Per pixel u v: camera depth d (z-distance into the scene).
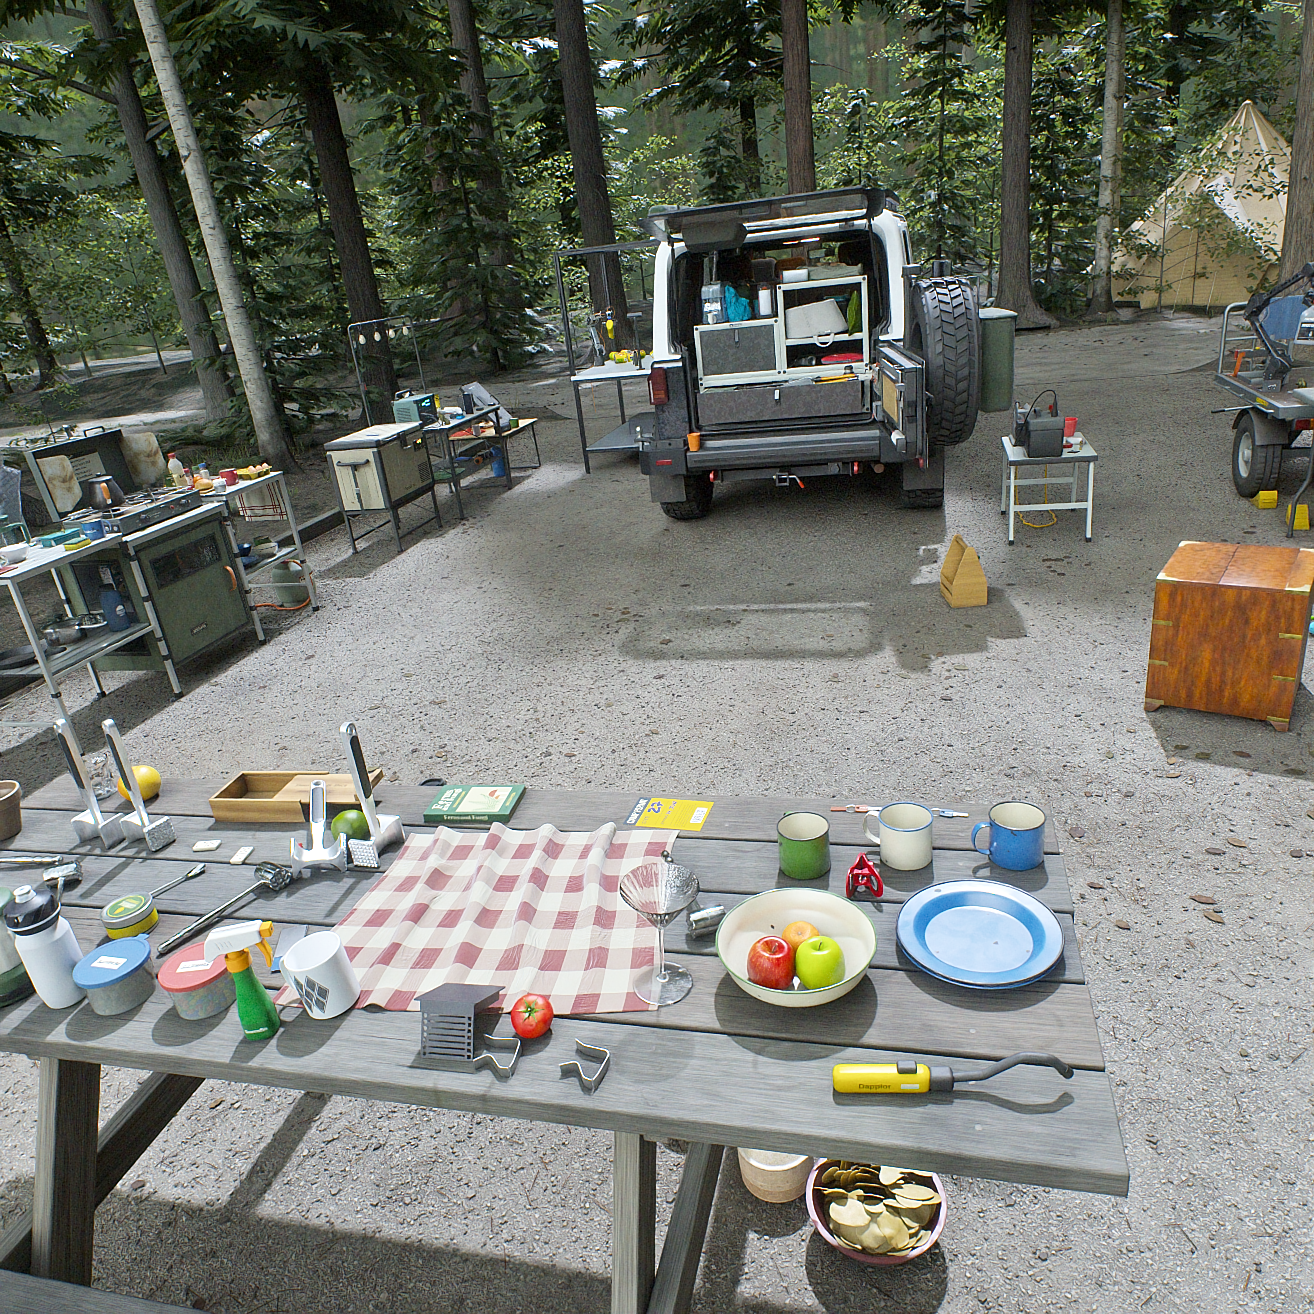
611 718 3.982
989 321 4.554
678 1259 1.385
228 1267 1.895
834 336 5.593
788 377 5.748
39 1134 1.562
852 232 5.315
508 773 3.641
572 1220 1.902
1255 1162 1.857
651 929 1.523
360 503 6.696
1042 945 1.354
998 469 7.142
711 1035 1.305
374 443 6.533
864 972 1.308
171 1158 2.156
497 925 1.576
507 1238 1.882
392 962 1.513
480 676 4.560
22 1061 2.497
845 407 5.505
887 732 3.606
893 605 4.812
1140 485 6.306
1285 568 3.289
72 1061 1.587
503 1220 1.919
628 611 5.156
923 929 1.433
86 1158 1.613
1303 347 10.024
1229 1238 1.728
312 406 11.289
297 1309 1.798
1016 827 1.617
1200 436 7.388
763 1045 1.278
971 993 1.322
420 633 5.218
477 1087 1.267
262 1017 1.379
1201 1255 1.706
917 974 1.367
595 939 1.509
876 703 3.837
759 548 5.970
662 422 5.910
